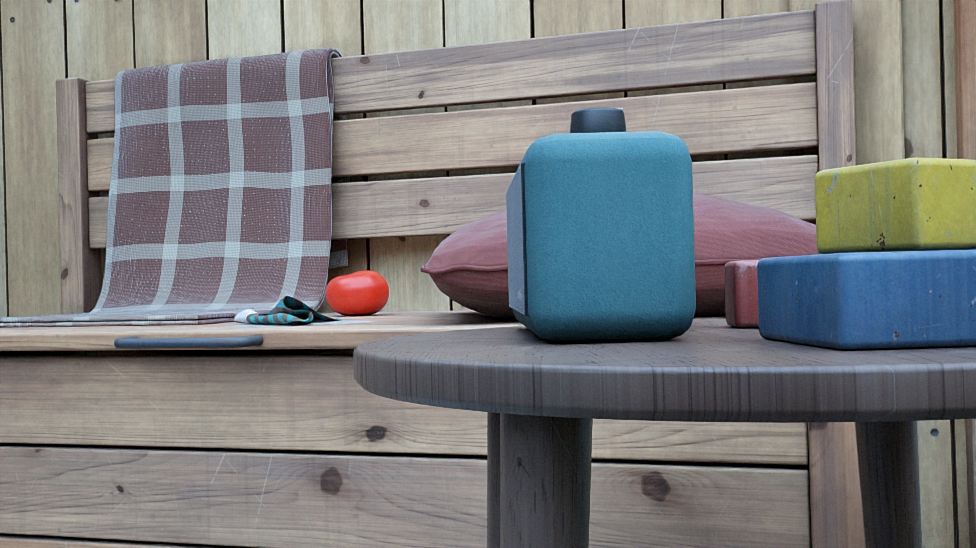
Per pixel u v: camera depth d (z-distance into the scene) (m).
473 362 0.436
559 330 0.530
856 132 1.450
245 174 1.658
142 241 1.685
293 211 1.619
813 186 1.423
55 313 1.889
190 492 1.099
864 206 0.484
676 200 0.530
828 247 0.503
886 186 0.473
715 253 1.031
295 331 1.037
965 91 1.314
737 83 1.516
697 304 1.059
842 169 0.496
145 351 1.737
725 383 0.382
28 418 1.163
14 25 1.915
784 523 0.913
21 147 1.911
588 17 1.584
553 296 0.528
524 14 1.617
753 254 1.030
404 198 1.609
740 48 1.452
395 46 1.684
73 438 1.145
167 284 1.651
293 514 1.062
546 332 0.533
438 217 1.591
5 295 1.924
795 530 0.910
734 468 0.928
